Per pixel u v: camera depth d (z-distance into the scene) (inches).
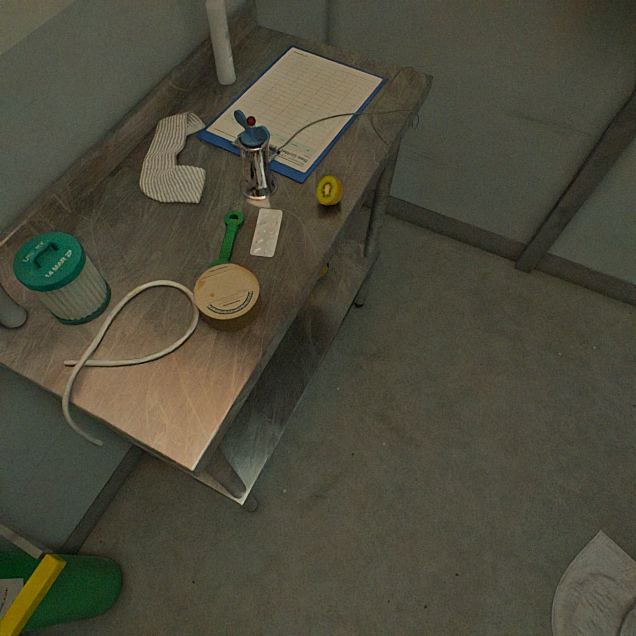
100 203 29.31
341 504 51.87
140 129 31.39
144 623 46.54
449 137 56.66
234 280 24.59
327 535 50.35
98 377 23.57
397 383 58.81
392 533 50.40
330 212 28.82
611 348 60.98
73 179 27.96
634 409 56.96
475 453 54.50
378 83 34.72
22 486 36.63
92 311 24.85
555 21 42.17
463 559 49.14
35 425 35.04
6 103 23.00
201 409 22.72
